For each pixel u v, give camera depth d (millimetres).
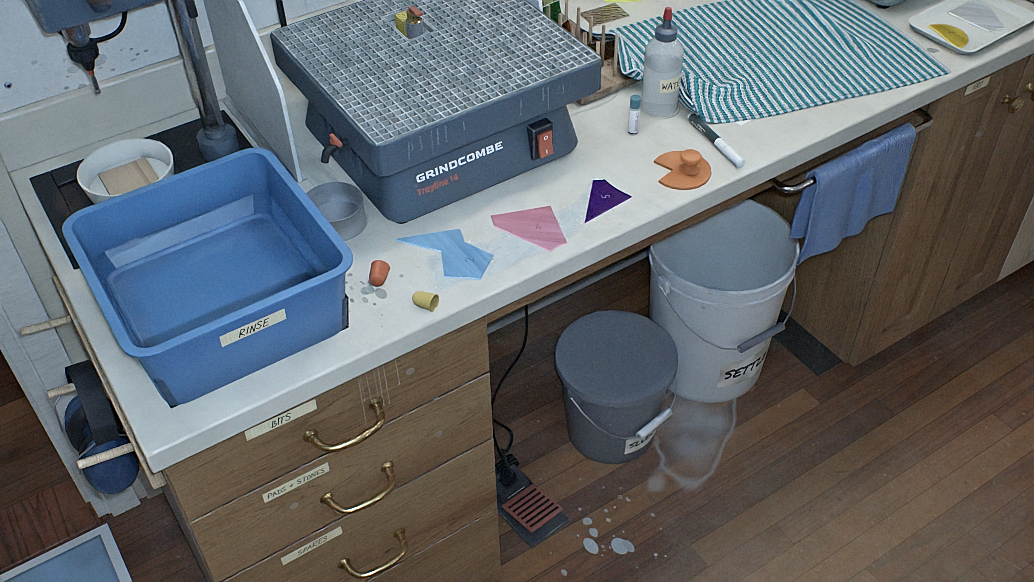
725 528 2070
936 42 1746
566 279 1480
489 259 1381
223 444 1256
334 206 1465
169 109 1623
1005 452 2187
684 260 2342
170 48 1578
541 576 2002
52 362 1797
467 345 1411
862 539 2046
